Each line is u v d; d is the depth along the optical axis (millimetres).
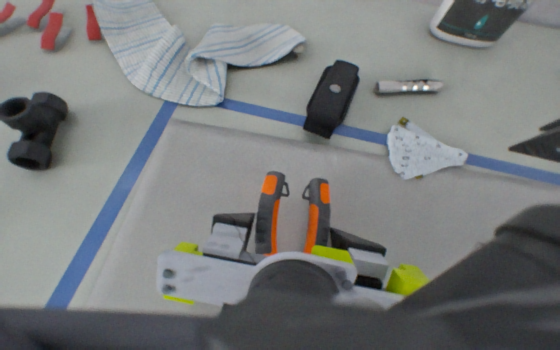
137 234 220
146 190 240
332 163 267
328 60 346
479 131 303
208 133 275
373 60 352
